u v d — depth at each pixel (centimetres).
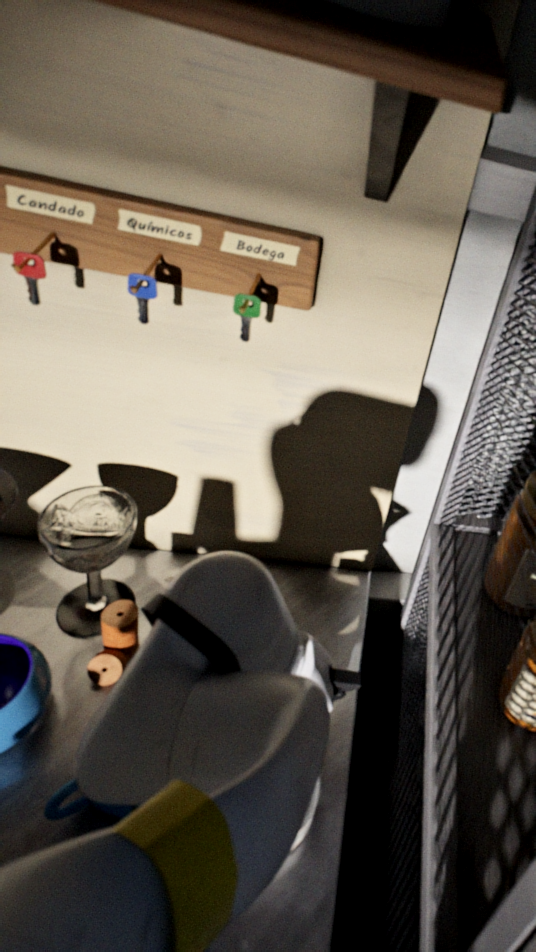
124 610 68.8
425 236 62.5
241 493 78.6
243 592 45.4
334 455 76.8
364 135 56.6
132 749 39.1
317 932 58.0
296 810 36.9
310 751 39.7
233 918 33.3
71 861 28.5
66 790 56.4
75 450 72.4
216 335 66.2
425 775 60.3
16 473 73.4
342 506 81.6
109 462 73.9
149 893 29.5
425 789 59.3
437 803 57.2
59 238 57.2
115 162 55.7
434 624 70.8
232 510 80.0
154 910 29.5
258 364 68.6
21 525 77.8
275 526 82.4
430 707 63.8
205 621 44.0
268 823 34.5
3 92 51.9
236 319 65.4
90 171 55.9
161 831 30.6
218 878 31.5
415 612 86.5
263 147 56.3
